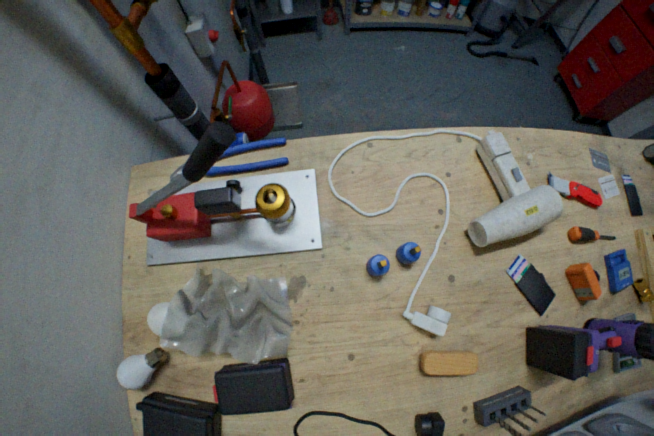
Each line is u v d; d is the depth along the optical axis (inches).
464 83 59.72
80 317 12.37
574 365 9.95
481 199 16.60
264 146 17.62
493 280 15.45
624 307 14.26
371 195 16.92
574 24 53.90
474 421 13.64
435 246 15.89
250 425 14.19
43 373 8.94
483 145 16.09
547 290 14.82
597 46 40.34
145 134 20.20
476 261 15.75
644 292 13.53
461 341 14.77
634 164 16.84
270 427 14.14
